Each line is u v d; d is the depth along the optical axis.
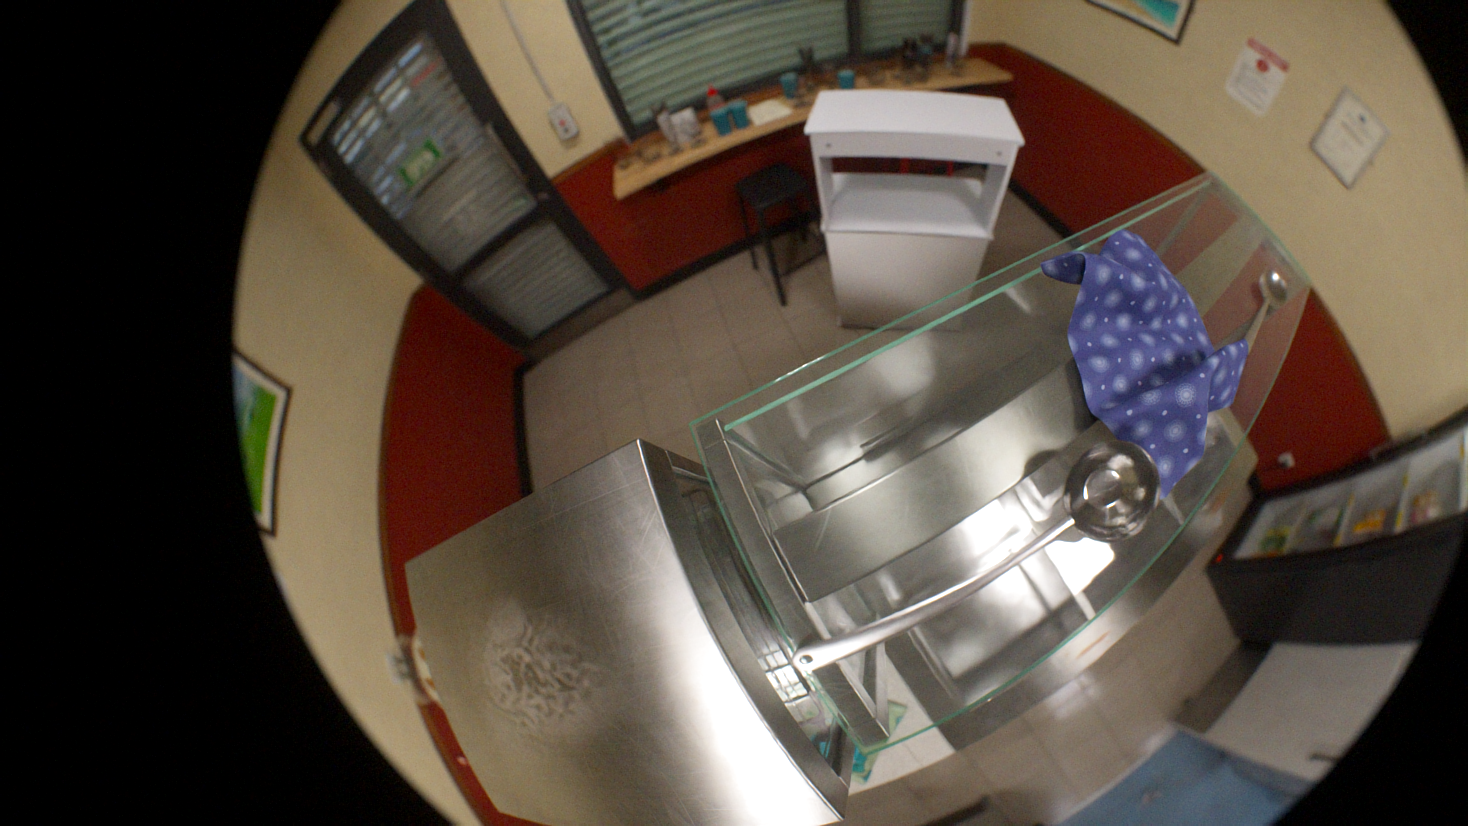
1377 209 0.354
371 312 0.652
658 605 0.214
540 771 0.098
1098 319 0.342
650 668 0.187
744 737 0.164
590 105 1.031
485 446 1.261
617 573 0.223
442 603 0.172
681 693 0.179
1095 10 1.045
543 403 1.754
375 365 0.645
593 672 0.177
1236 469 0.633
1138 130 1.288
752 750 0.158
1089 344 0.339
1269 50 0.479
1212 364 0.248
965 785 0.820
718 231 1.974
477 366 1.403
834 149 0.961
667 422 1.698
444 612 0.167
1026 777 0.800
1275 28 0.393
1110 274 0.312
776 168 1.582
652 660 0.191
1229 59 0.665
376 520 0.432
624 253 1.720
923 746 0.434
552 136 1.023
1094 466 0.274
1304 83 0.425
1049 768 0.807
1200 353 0.326
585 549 0.230
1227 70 0.705
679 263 1.999
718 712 0.174
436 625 0.154
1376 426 0.507
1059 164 1.885
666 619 0.209
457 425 1.104
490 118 0.772
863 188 1.369
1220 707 0.610
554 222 1.326
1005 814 0.599
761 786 0.140
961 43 1.634
